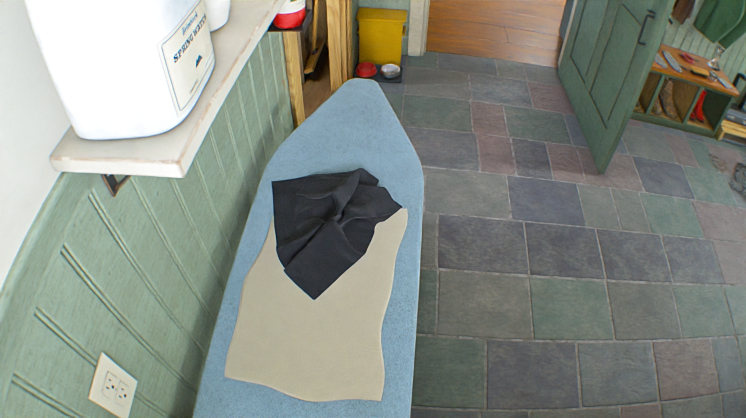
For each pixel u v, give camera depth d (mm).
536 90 2796
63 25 277
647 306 1818
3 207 315
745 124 2607
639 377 1605
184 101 390
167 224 692
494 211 2144
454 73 2862
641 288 1879
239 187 1034
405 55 2982
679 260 1978
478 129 2513
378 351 790
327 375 759
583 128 2517
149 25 308
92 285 484
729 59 2480
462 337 1746
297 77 1388
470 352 1703
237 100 951
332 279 879
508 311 1816
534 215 2135
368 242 935
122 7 280
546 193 2226
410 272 895
